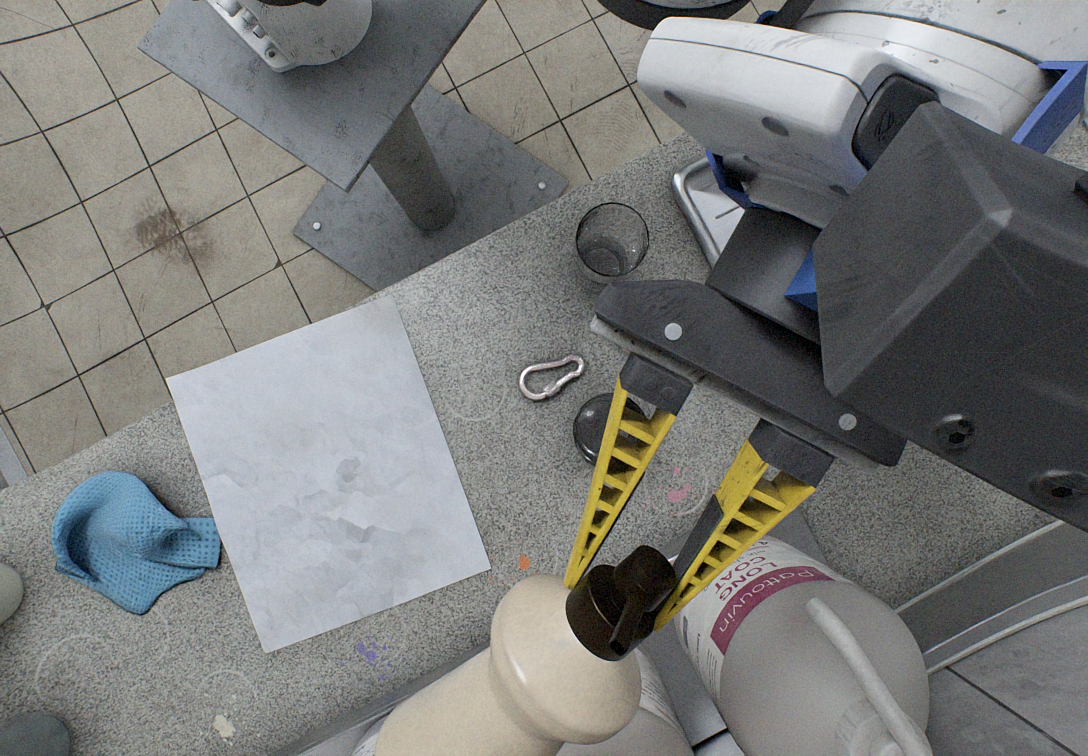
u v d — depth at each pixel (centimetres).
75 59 165.0
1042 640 59.4
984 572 68.6
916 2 16.2
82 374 161.2
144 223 163.0
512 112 164.6
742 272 20.0
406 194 133.7
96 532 69.0
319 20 72.8
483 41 165.5
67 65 164.9
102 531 68.0
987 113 15.5
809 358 20.6
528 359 71.5
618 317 20.9
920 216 8.3
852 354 8.3
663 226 72.2
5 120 164.2
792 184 19.0
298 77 79.2
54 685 69.7
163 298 162.1
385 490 70.6
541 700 22.1
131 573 69.6
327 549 70.3
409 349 71.3
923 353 7.8
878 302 8.3
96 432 160.5
